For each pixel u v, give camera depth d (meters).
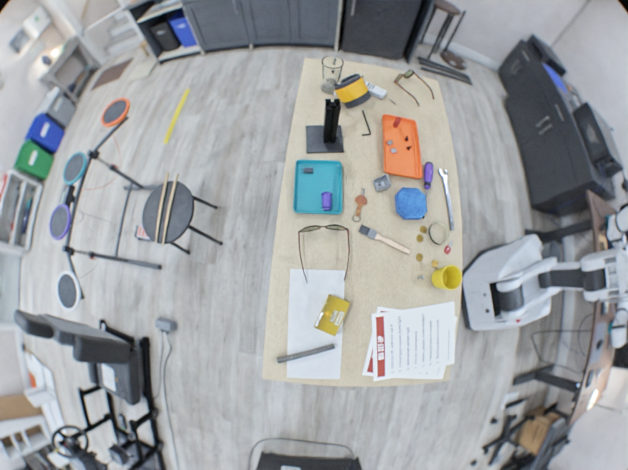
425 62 1.755
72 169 0.776
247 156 1.534
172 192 1.013
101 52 1.702
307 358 0.631
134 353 1.159
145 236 1.370
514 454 1.074
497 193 1.519
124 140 1.581
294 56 1.722
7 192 1.014
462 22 1.386
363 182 0.721
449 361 0.625
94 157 0.925
